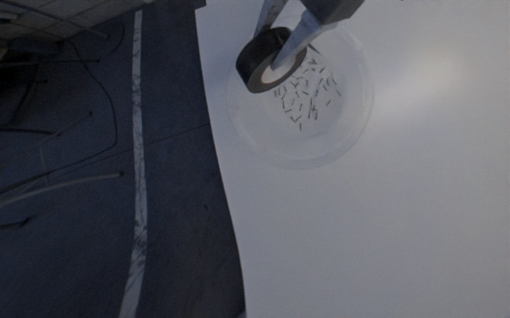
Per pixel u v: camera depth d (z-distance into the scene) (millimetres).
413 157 460
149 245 867
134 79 1354
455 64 566
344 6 161
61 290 837
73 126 1195
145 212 937
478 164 430
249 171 477
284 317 335
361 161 470
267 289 353
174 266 824
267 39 240
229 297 764
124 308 785
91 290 822
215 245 855
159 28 1560
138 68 1396
